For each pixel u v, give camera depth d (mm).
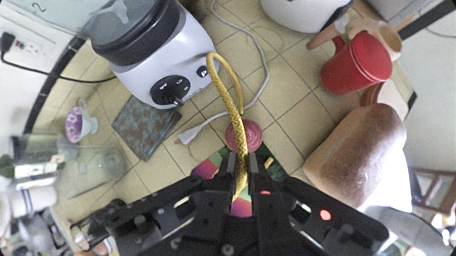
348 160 139
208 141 257
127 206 50
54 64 161
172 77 171
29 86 142
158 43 129
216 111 260
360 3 253
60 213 292
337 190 139
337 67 176
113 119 281
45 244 222
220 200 54
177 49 147
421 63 358
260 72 257
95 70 253
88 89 275
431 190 351
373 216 288
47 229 259
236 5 272
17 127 156
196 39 157
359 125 157
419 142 554
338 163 146
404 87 220
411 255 276
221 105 259
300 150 242
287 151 244
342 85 187
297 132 244
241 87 258
